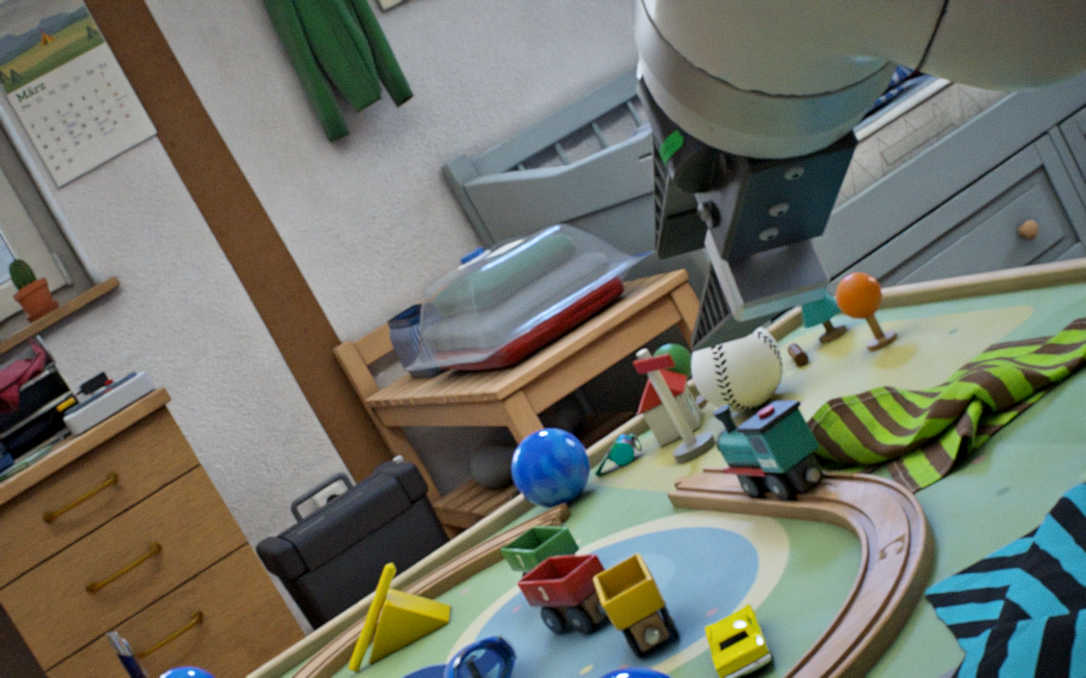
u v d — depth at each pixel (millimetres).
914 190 2810
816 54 374
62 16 3240
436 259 3519
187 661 2590
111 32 3281
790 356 1389
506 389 2555
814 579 886
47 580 2515
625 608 903
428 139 3525
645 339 2661
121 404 2591
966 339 1163
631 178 2737
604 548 1170
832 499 961
